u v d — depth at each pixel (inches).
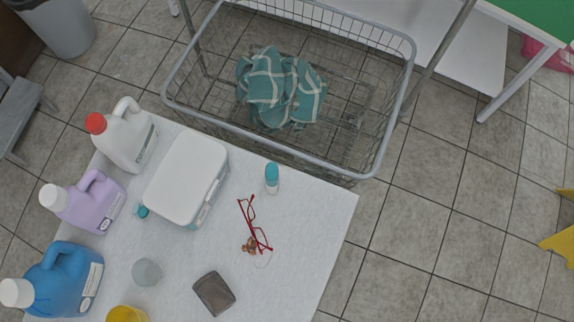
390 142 71.63
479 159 71.34
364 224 67.10
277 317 32.63
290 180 36.17
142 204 34.75
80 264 28.64
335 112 72.99
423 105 74.16
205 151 31.32
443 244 66.42
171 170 30.78
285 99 51.66
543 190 69.98
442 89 75.45
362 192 68.72
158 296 32.73
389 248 66.01
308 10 69.07
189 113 43.91
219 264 33.78
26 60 72.58
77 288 28.30
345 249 65.77
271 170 31.42
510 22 46.50
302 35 77.88
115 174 35.80
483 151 71.86
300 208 35.45
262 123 54.32
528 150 72.40
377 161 42.91
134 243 34.00
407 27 68.87
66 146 69.50
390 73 75.97
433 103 74.40
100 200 30.38
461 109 74.32
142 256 33.69
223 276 33.49
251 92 51.19
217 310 30.45
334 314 62.58
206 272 33.54
